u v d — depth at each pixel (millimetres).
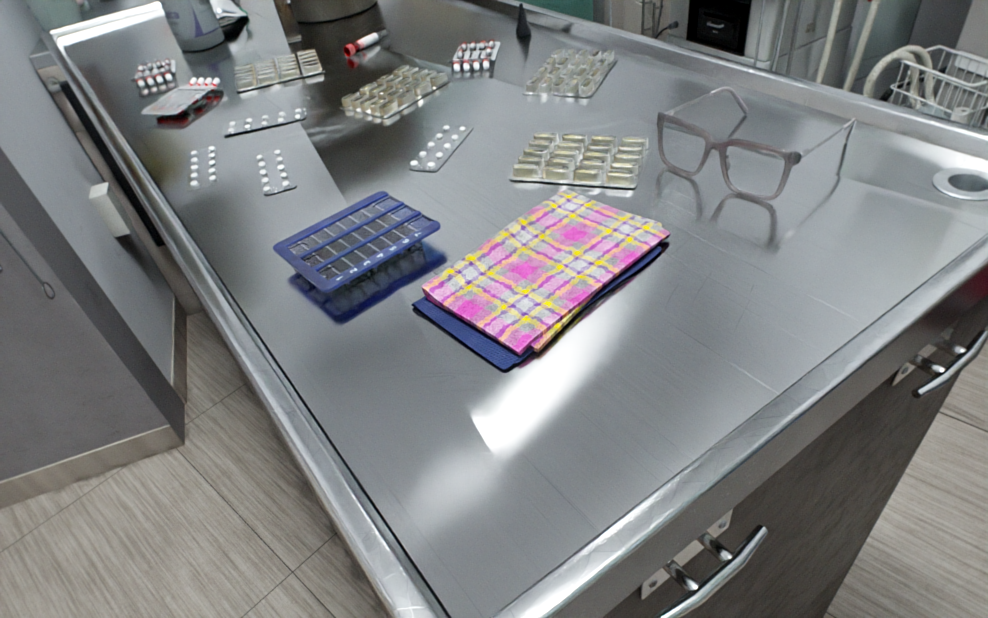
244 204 649
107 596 1340
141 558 1398
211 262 578
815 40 1857
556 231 529
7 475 1500
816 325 431
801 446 396
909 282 450
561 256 503
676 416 389
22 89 1403
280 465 1541
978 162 550
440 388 428
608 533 320
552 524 345
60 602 1343
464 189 619
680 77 751
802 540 630
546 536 340
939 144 576
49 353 1348
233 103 858
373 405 425
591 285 472
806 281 464
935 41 1990
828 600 1011
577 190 593
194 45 1037
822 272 469
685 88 727
